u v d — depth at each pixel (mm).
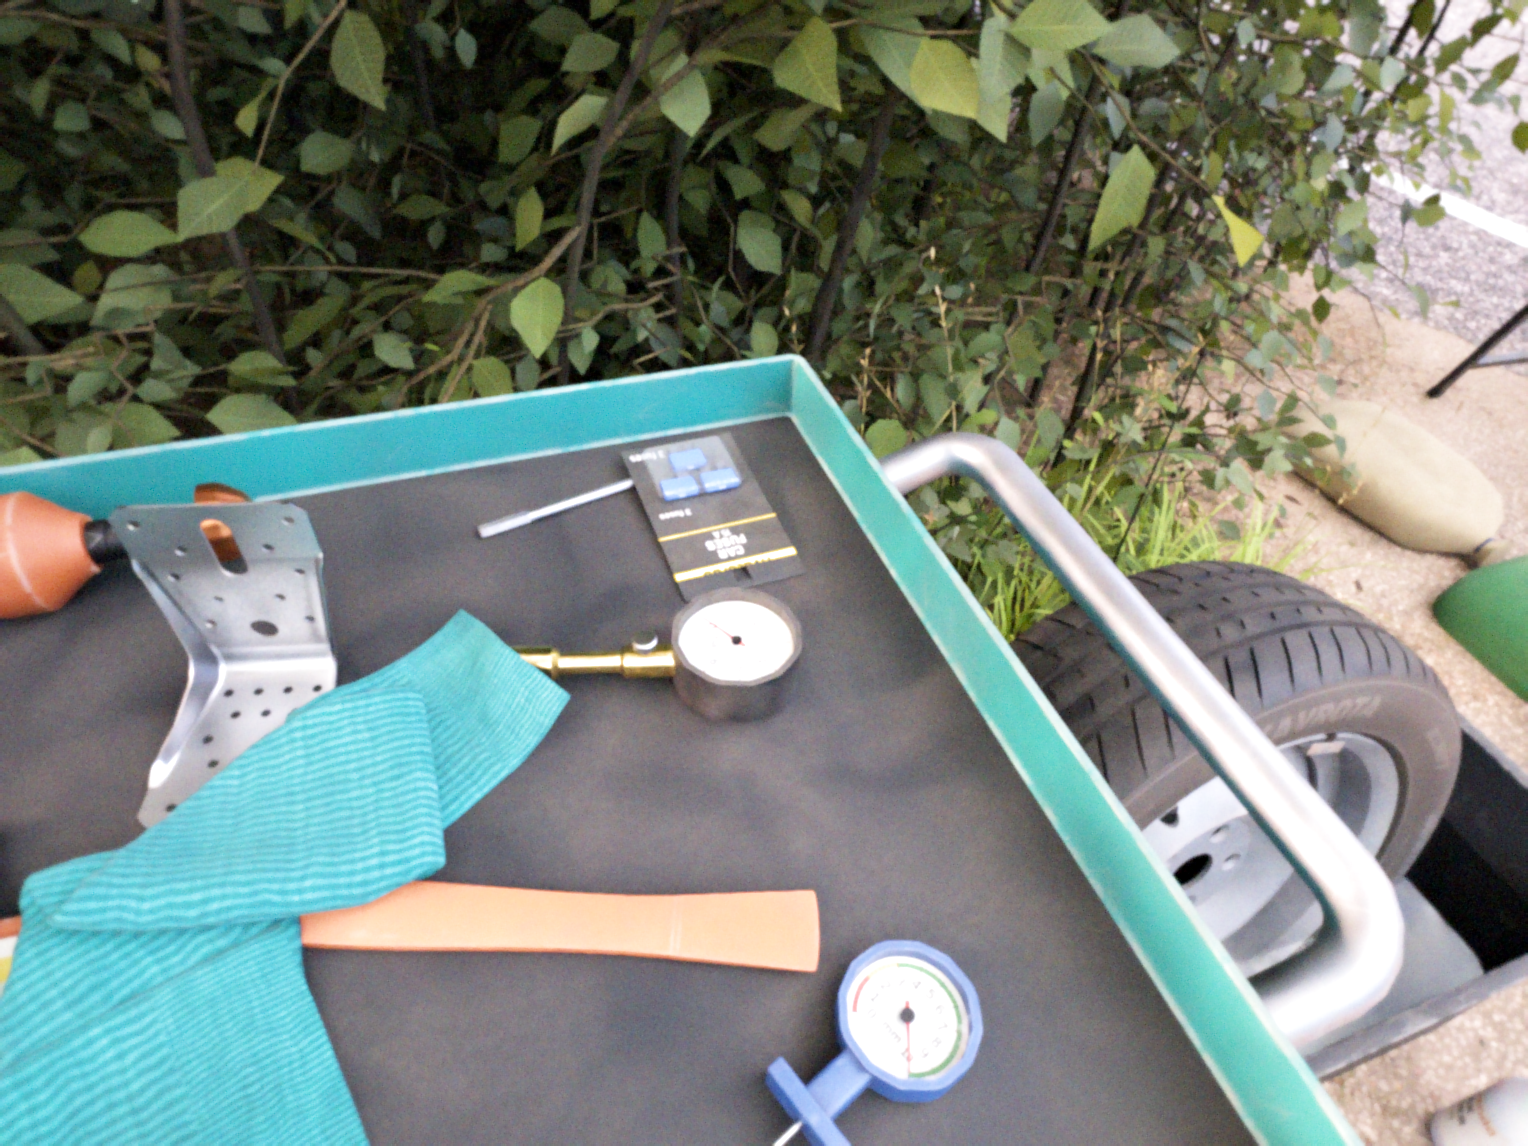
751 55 868
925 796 376
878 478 463
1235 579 869
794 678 398
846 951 328
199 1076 279
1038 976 326
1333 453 1946
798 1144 284
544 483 501
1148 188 814
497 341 1395
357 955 316
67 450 875
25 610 396
